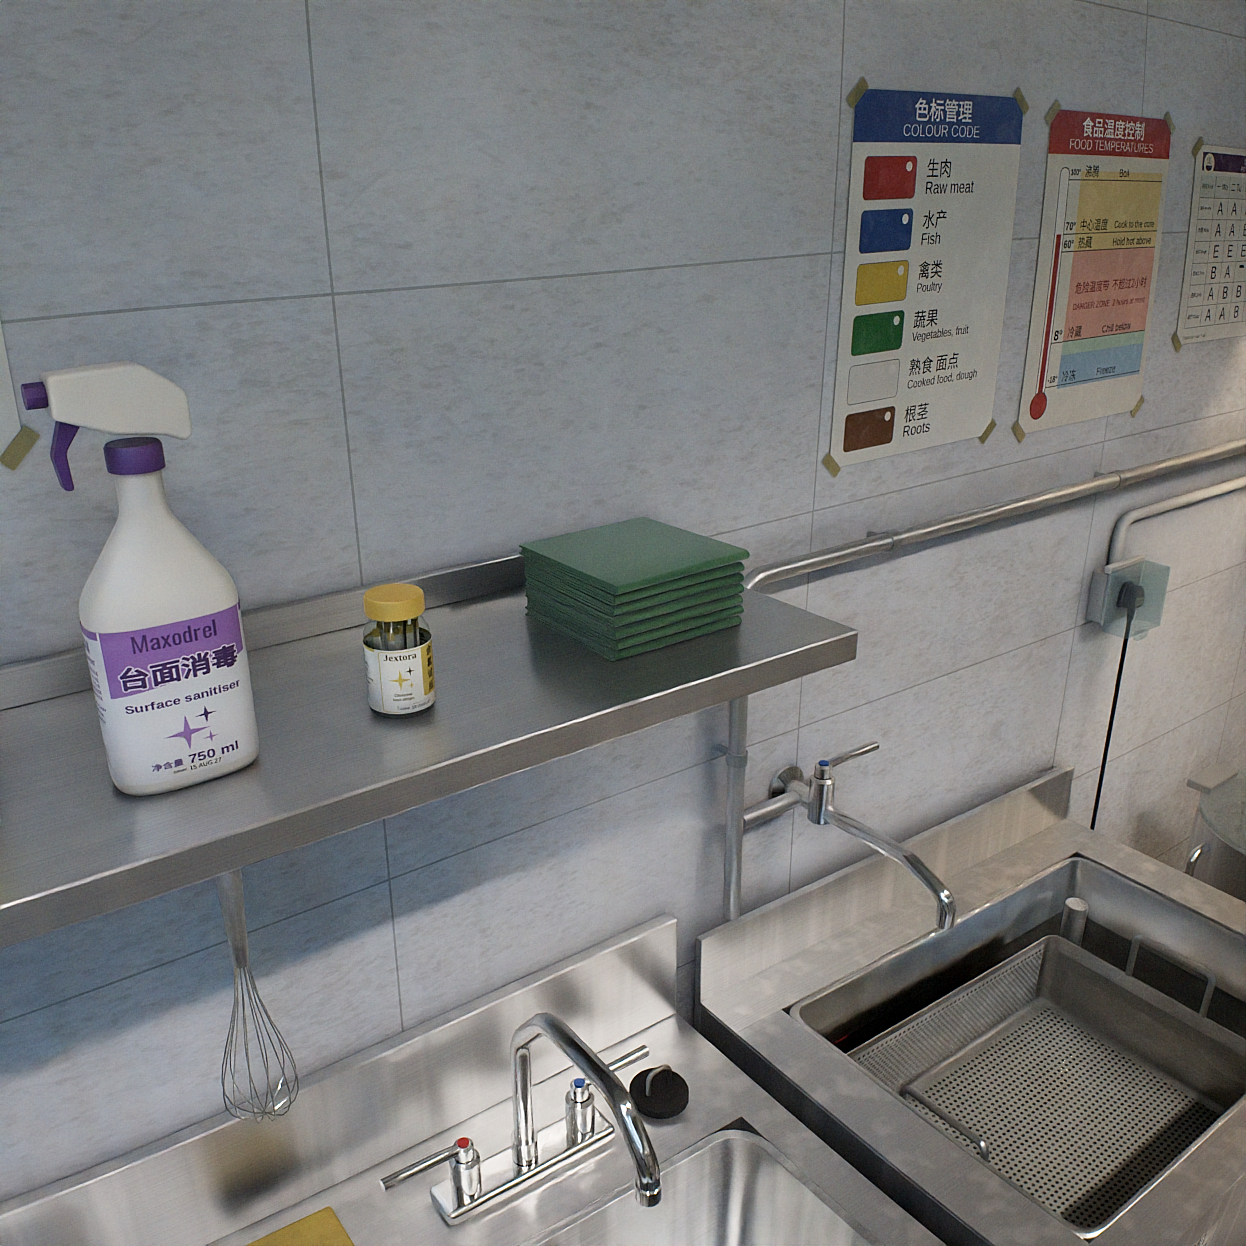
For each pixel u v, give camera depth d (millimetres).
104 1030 1064
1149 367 1691
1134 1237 1127
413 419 1046
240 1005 1141
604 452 1179
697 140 1124
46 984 1018
